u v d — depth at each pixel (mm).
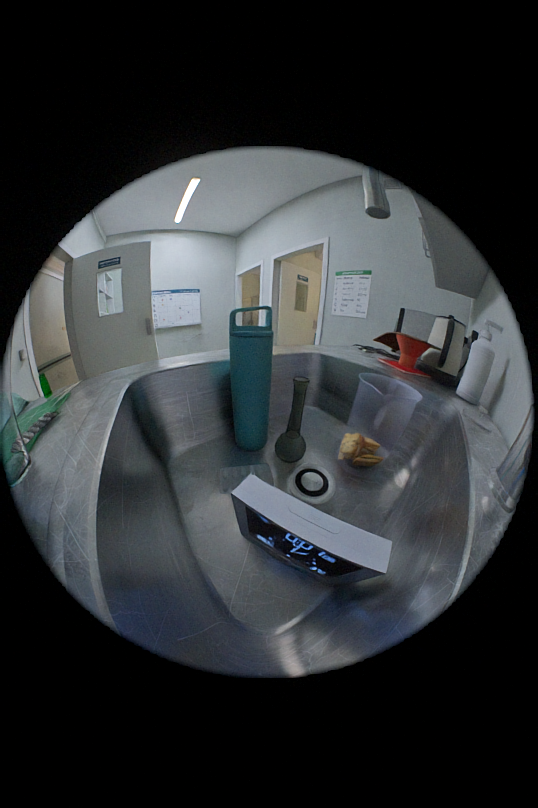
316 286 2438
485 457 73
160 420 261
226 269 2623
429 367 387
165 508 158
